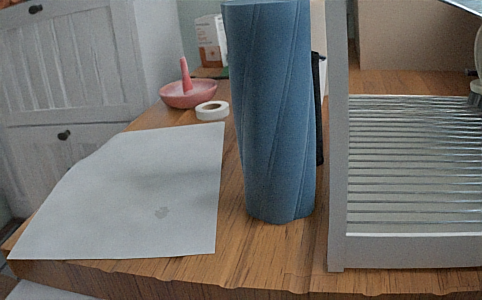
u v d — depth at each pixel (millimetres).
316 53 391
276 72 294
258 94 304
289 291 281
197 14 1171
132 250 339
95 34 925
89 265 324
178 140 547
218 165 469
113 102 1003
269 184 341
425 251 266
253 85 303
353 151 459
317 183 415
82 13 905
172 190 427
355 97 526
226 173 451
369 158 440
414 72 744
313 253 315
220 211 384
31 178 1204
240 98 319
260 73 295
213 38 861
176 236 353
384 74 743
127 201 414
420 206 346
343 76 225
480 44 433
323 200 382
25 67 1020
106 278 324
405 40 737
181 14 1181
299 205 354
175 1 1097
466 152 425
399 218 335
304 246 328
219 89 745
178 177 452
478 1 288
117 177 466
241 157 359
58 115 1059
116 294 331
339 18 210
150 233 360
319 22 595
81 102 1026
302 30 291
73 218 392
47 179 1191
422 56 743
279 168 331
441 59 735
